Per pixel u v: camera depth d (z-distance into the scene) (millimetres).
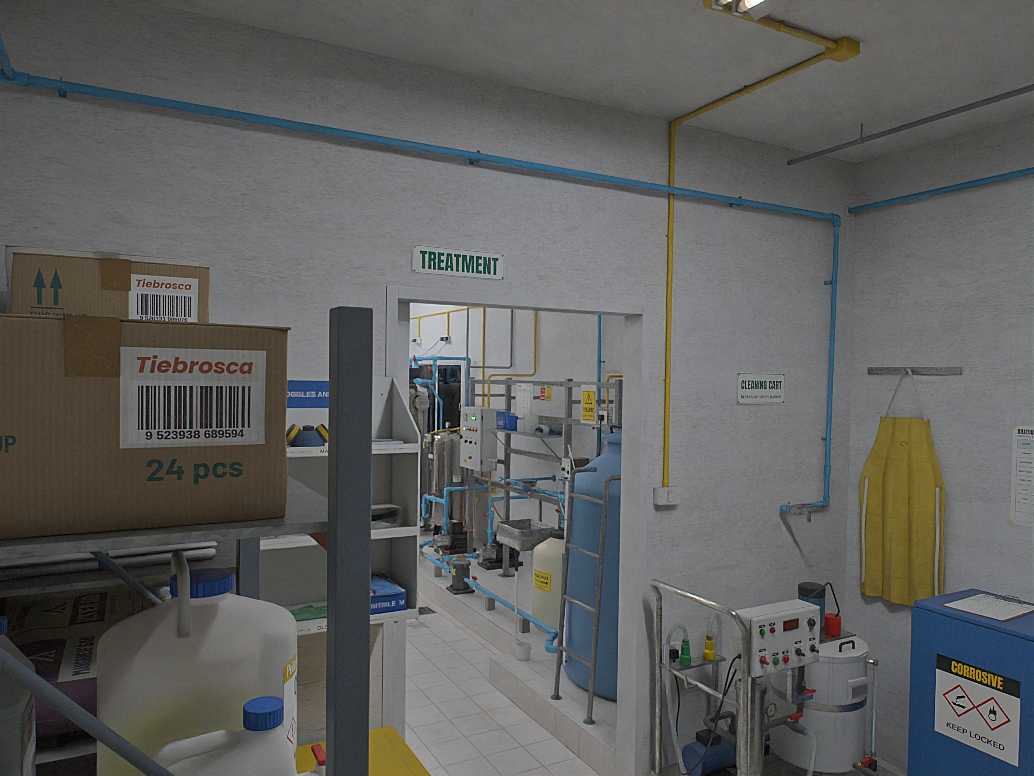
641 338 3037
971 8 2117
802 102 2849
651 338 3060
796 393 3477
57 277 1369
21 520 724
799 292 3468
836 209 3574
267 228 2326
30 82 1968
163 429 781
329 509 825
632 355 3090
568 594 3964
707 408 3216
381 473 2512
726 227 3240
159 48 2168
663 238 3076
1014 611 2802
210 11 2199
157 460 779
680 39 2336
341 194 2434
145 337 771
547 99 2794
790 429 3464
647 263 3040
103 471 755
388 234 2513
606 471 3861
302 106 2366
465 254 2647
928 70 2541
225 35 2252
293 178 2359
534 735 3685
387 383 2514
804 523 3527
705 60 2487
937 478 3225
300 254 2376
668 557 3135
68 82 2008
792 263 3441
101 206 2109
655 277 3061
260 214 2315
